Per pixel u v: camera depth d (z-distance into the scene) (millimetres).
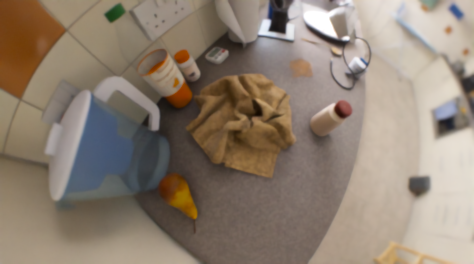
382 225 725
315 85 346
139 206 279
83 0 80
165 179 227
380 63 1486
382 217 760
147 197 273
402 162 914
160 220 250
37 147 91
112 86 156
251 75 333
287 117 270
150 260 153
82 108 100
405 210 694
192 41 365
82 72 147
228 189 270
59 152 77
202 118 294
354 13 231
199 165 294
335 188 244
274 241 219
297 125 308
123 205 237
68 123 89
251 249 217
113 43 177
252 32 400
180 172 291
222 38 460
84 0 82
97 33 138
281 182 265
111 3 125
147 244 185
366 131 1126
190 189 276
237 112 309
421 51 815
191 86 381
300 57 391
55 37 73
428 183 536
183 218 251
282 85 354
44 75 80
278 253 207
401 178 852
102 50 164
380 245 637
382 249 608
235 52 420
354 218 837
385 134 1076
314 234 213
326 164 267
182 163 299
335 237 805
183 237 234
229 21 327
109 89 152
